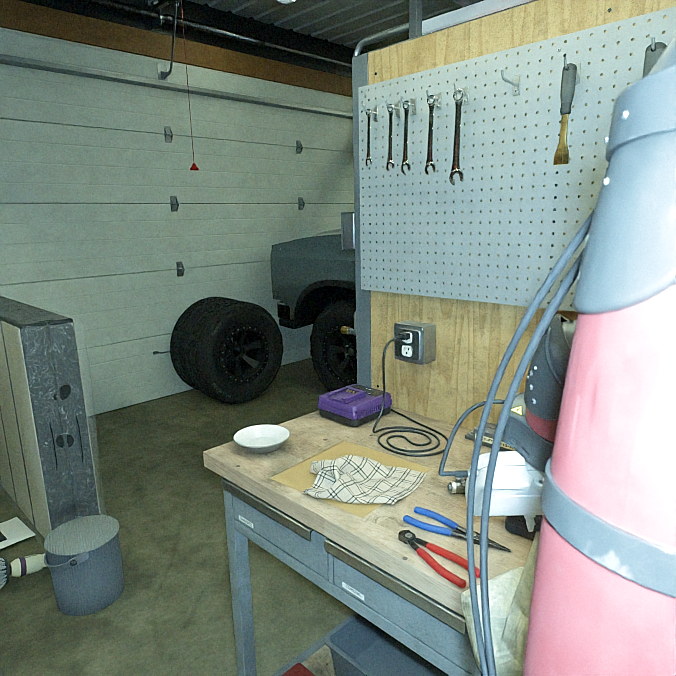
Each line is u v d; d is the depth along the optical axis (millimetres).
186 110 4327
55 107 3660
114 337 4177
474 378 1393
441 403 1484
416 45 1344
